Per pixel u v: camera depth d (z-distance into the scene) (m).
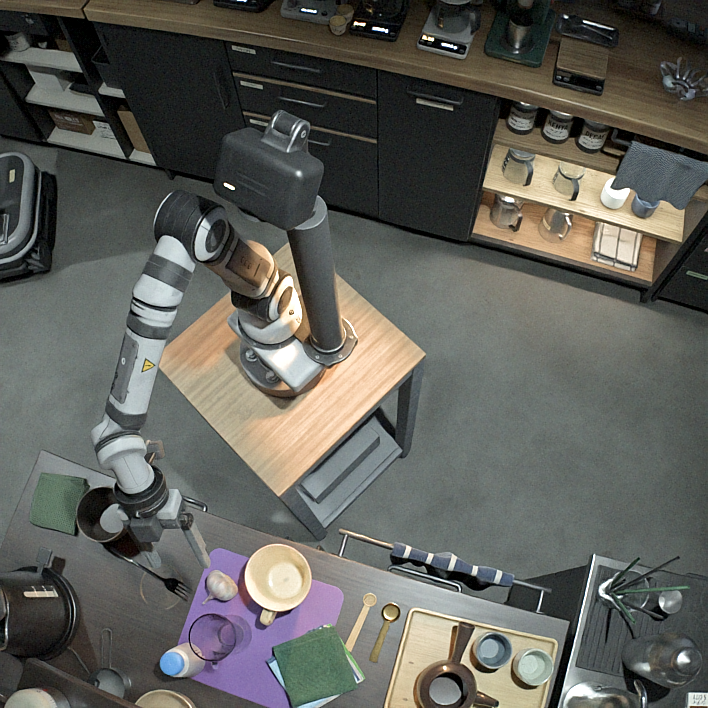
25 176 2.241
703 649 1.078
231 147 0.616
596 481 2.051
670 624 1.099
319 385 1.280
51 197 2.458
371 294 2.320
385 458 1.933
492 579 1.149
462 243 2.407
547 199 2.011
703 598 1.117
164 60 1.853
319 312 0.958
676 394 2.170
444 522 2.002
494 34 1.591
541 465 2.074
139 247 2.398
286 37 1.616
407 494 2.037
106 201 2.485
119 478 0.779
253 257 0.891
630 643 1.054
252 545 1.163
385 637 1.098
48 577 1.095
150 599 1.118
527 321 2.280
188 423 2.125
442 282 2.341
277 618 1.108
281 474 1.209
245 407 1.261
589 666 1.070
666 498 2.025
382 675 1.071
